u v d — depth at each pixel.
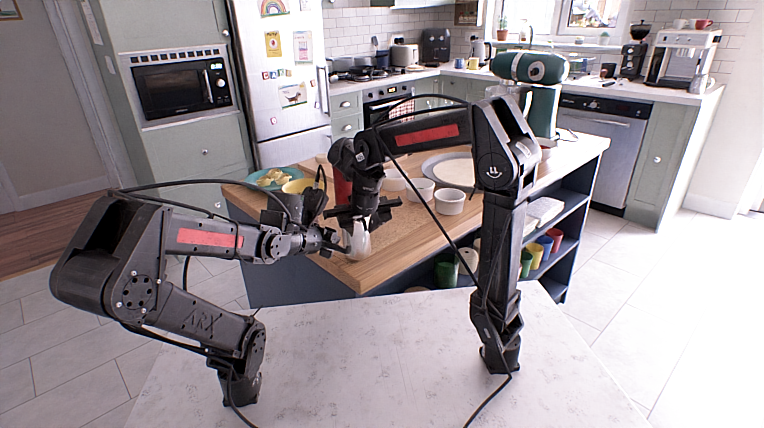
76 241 0.406
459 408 0.624
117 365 1.842
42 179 3.364
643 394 1.627
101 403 1.666
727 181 2.793
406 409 0.625
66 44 3.136
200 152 2.405
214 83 2.330
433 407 0.627
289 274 1.167
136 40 2.001
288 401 0.644
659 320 1.992
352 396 0.649
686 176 2.739
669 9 2.709
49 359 1.886
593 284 2.256
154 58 2.108
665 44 2.500
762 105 2.535
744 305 2.069
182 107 2.255
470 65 3.420
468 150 1.614
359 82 3.039
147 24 2.016
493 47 3.711
